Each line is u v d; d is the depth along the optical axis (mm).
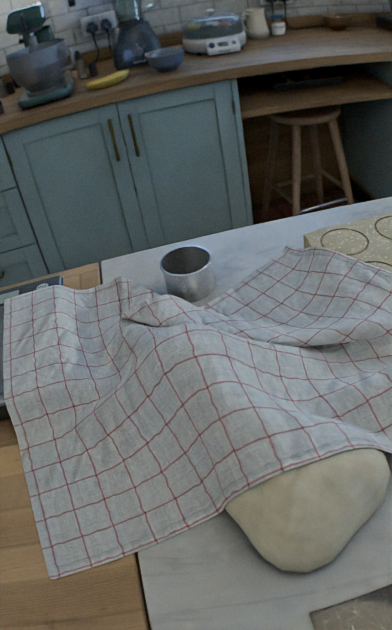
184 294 667
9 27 1380
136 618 373
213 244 771
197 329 495
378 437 442
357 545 395
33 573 413
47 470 501
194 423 456
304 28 2052
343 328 547
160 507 454
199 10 1963
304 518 367
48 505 468
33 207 1767
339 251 659
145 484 474
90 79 1759
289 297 653
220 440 431
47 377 559
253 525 390
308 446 404
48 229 1835
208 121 1711
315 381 514
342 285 610
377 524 407
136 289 686
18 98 1757
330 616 348
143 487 472
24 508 469
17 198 1731
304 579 381
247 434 419
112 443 503
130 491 472
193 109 1673
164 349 482
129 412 495
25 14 1387
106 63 1951
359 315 565
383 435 449
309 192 2639
